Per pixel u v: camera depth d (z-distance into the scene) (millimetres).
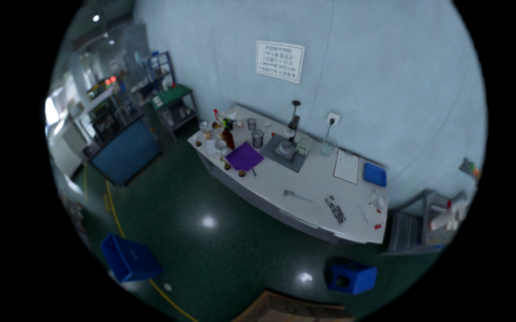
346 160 931
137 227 738
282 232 1109
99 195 685
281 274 697
